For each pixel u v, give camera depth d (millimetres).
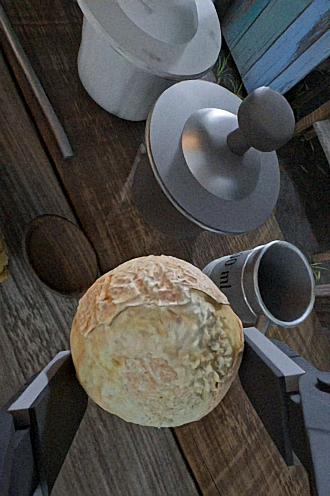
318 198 1745
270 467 209
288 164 1668
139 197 180
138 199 182
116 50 137
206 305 75
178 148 139
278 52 1322
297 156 1723
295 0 1190
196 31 160
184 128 143
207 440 190
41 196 169
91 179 185
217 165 138
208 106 154
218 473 189
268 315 152
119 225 188
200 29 163
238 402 206
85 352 75
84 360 75
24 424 62
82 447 155
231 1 1337
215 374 73
